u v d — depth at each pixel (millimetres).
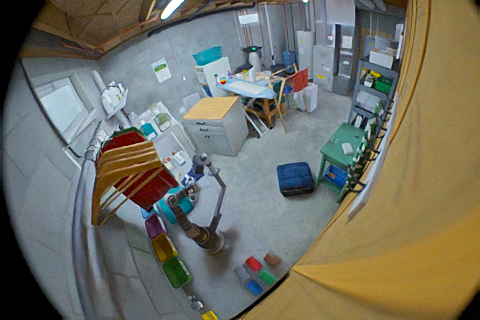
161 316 296
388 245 78
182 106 3129
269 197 1946
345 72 3089
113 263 328
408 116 212
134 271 409
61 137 345
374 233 122
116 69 1724
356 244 154
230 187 2138
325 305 86
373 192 253
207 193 1084
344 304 64
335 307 70
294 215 1723
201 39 2622
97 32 848
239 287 617
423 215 54
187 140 2206
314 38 3285
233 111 2244
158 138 1760
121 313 159
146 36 1822
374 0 967
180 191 643
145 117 2234
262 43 3731
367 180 346
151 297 356
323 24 2523
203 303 544
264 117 2952
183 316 390
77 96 718
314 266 281
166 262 659
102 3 419
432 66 102
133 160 451
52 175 223
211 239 729
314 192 1884
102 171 359
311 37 3217
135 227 706
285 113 2907
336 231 431
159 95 2623
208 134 2290
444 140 58
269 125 2968
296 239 1516
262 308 328
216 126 2100
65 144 378
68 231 198
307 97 2820
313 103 2934
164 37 2080
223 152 2540
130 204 838
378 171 301
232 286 623
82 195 190
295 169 1895
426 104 117
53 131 289
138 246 593
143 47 1901
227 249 786
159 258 674
